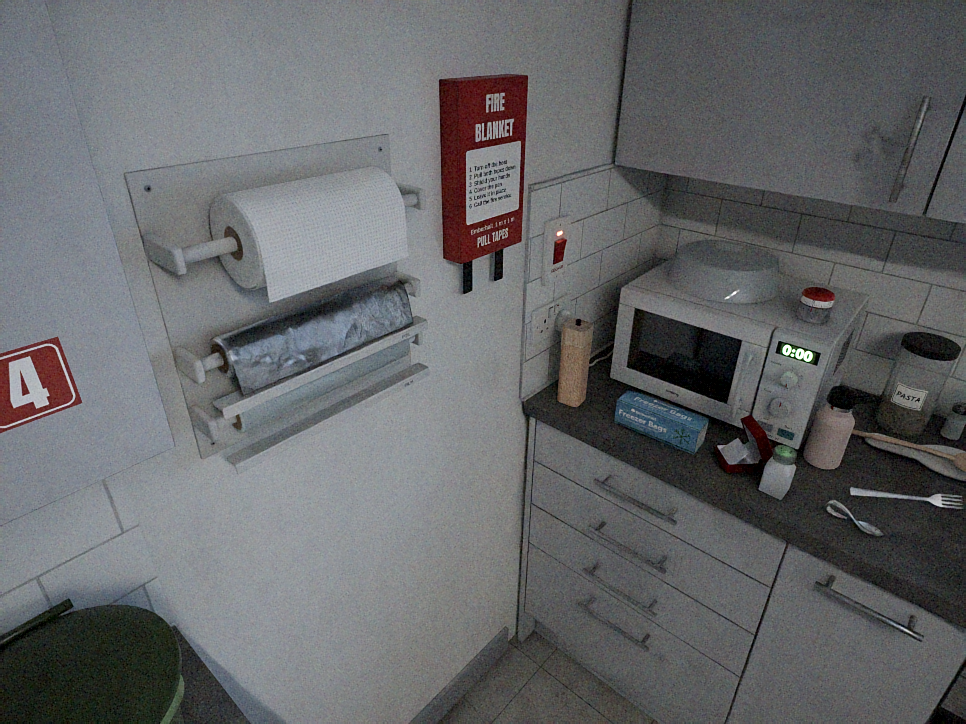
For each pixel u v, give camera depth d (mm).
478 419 1370
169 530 866
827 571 1115
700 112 1243
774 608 1222
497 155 1060
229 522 941
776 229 1525
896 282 1392
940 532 1098
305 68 793
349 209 773
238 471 815
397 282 957
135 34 640
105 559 799
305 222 730
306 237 733
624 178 1494
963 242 1284
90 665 617
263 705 1141
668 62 1250
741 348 1280
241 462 815
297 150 816
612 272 1608
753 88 1163
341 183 782
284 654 1138
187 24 673
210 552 933
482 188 1059
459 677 1705
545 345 1472
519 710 1720
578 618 1666
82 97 623
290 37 764
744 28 1137
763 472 1171
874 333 1461
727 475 1230
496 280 1211
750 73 1157
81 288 383
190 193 729
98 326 398
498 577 1711
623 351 1478
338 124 856
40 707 579
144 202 694
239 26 715
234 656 1043
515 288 1311
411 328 978
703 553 1293
